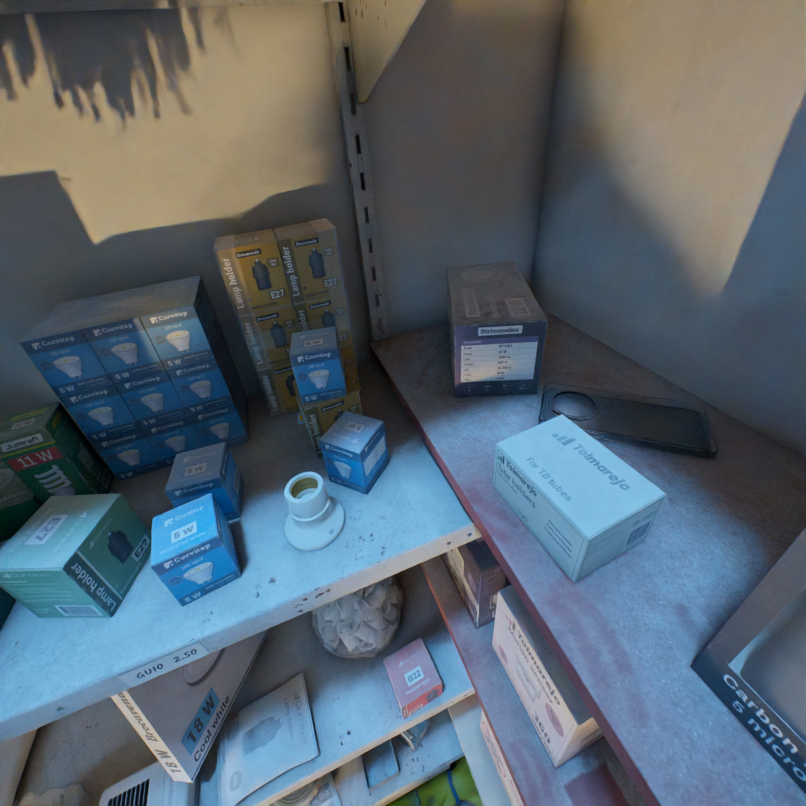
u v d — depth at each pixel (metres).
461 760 1.189
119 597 0.351
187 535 0.329
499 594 0.491
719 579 0.286
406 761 0.838
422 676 0.619
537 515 0.313
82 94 0.395
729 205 0.392
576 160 0.558
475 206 0.610
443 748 0.850
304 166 0.498
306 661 0.698
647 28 0.422
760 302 0.388
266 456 0.493
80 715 0.664
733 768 0.207
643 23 0.425
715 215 0.406
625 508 0.277
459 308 0.473
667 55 0.410
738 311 0.409
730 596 0.276
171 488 0.375
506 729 0.502
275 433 0.529
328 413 0.454
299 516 0.366
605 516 0.273
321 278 0.484
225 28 0.408
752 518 0.323
